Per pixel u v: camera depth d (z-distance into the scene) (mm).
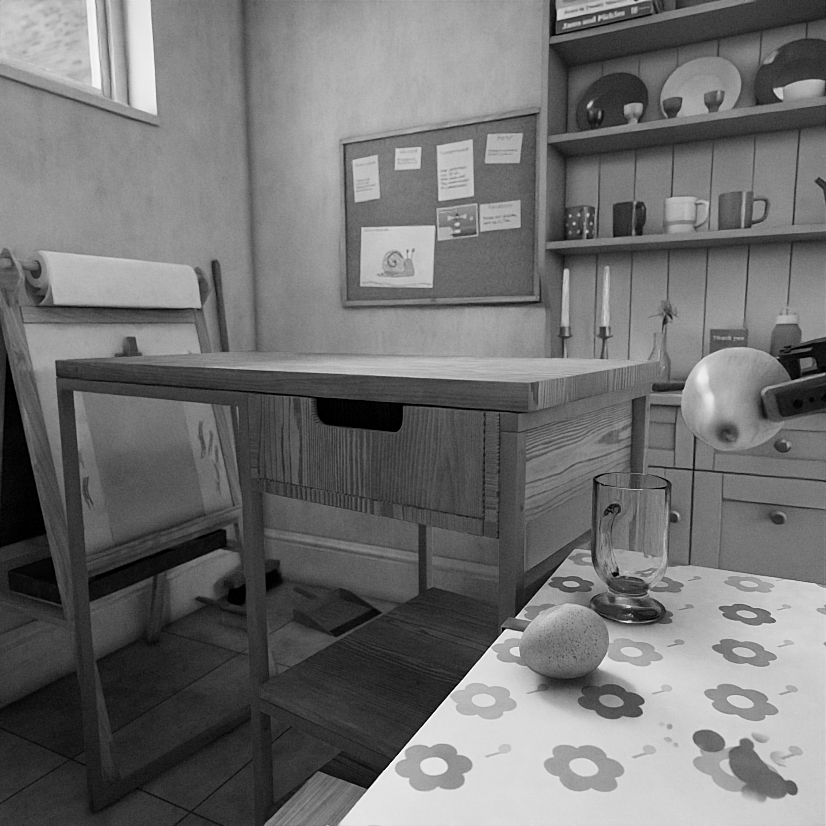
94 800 1462
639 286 2004
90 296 1594
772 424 427
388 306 2449
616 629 655
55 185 1956
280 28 2517
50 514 1500
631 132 1789
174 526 1795
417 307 2395
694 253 1924
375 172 2392
